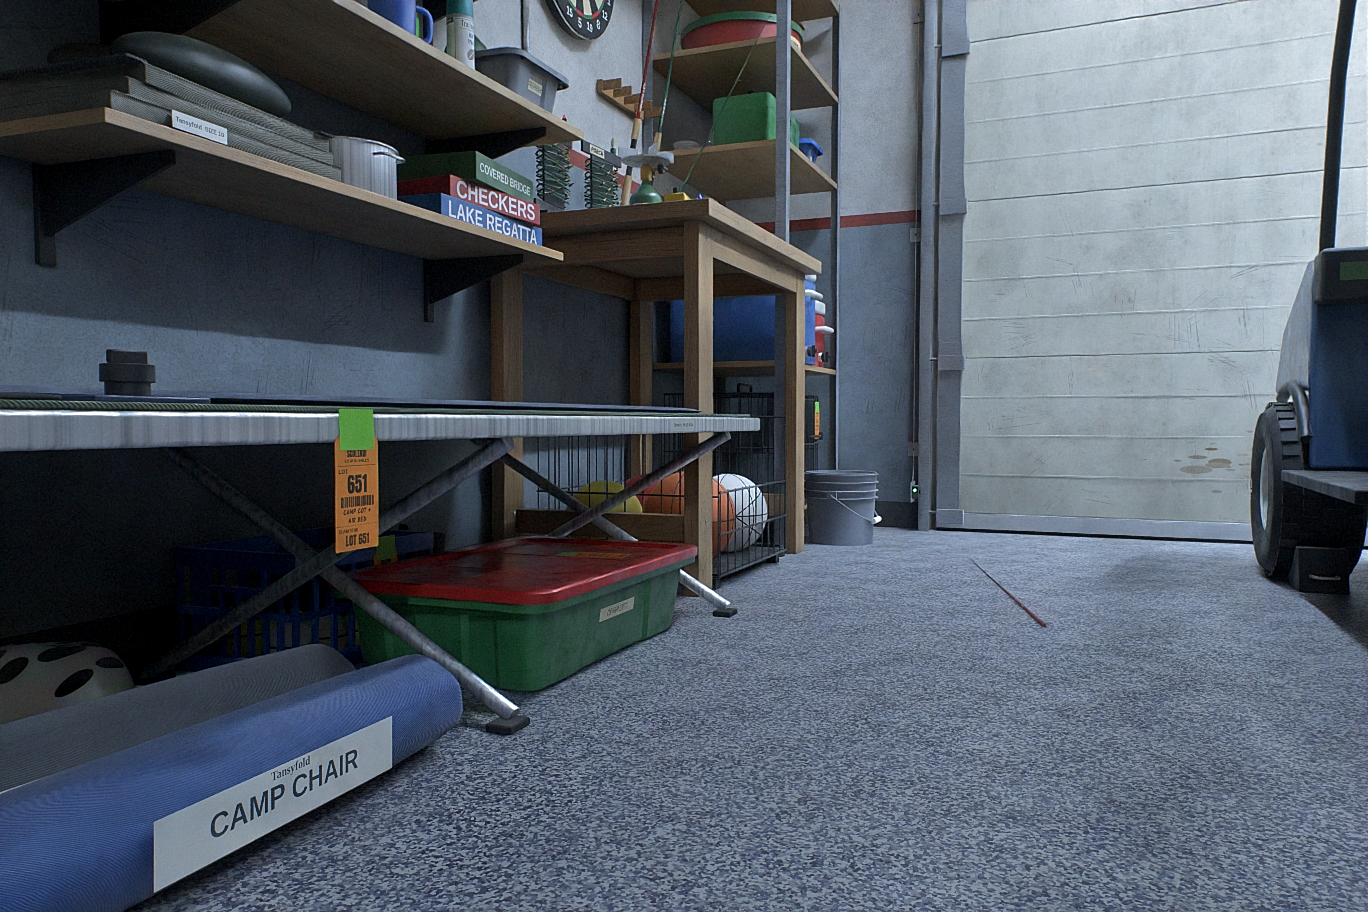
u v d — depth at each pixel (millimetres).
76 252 1502
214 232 1729
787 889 862
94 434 725
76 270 1502
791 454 2997
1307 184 3184
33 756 906
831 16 3754
